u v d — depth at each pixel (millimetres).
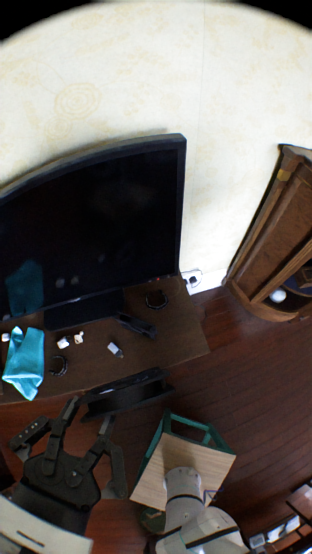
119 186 260
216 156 435
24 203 220
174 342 600
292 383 1182
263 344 1289
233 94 238
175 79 198
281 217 626
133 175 247
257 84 197
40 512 64
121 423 1143
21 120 174
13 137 199
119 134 312
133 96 226
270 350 1272
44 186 210
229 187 568
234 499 904
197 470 588
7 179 284
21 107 145
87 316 620
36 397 542
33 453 1027
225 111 290
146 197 296
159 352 591
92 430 1123
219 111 290
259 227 759
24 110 156
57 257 373
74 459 136
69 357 590
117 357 578
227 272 1258
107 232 354
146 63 149
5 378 527
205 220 718
